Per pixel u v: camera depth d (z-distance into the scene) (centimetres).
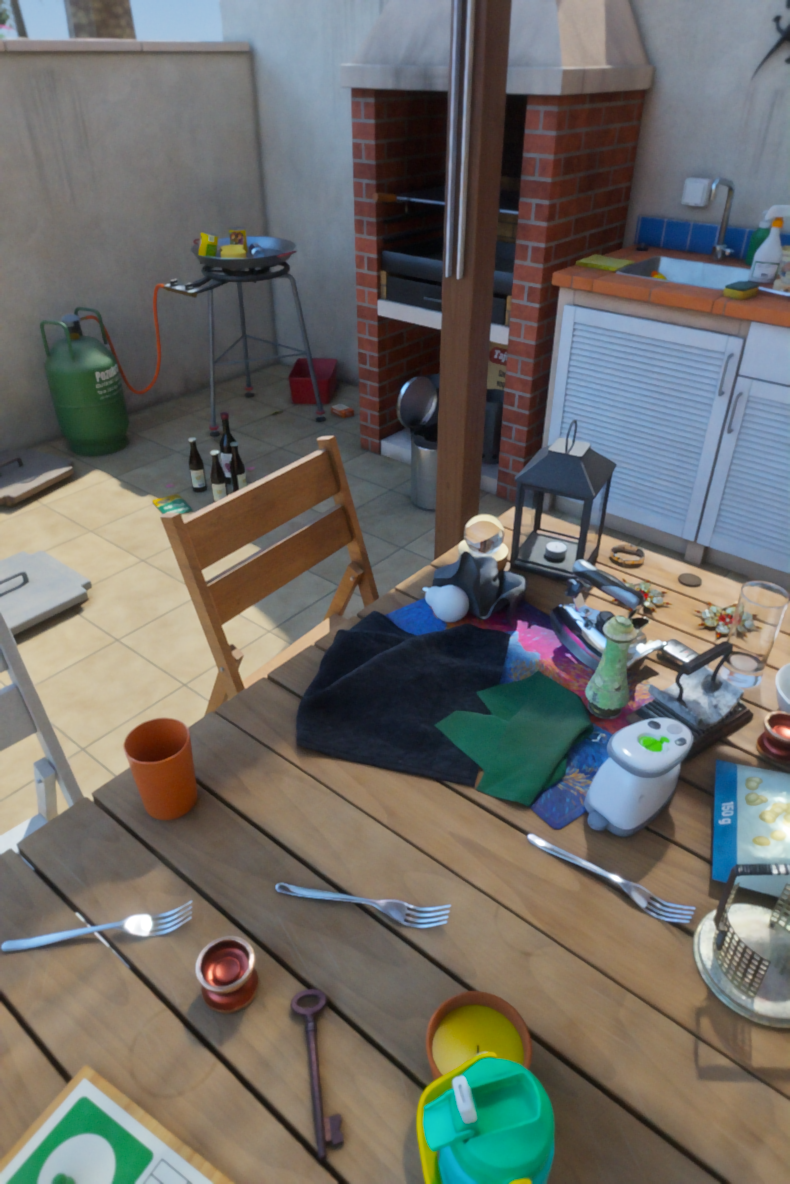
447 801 98.6
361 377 343.9
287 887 88.0
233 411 401.0
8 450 346.8
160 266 382.6
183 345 409.0
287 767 103.2
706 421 255.5
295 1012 76.2
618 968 80.7
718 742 107.0
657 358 256.5
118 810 97.3
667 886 88.6
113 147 344.5
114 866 90.6
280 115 384.5
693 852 92.7
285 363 460.3
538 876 89.6
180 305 399.0
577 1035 75.2
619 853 92.2
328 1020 76.3
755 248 268.8
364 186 299.4
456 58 159.2
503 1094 50.2
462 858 91.6
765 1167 66.3
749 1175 65.8
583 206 273.9
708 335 242.9
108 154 343.9
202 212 389.6
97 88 330.5
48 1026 75.8
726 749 106.0
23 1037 74.9
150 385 367.2
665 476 273.5
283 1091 71.1
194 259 395.7
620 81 259.6
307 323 434.7
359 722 108.7
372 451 359.7
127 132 346.8
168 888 88.3
